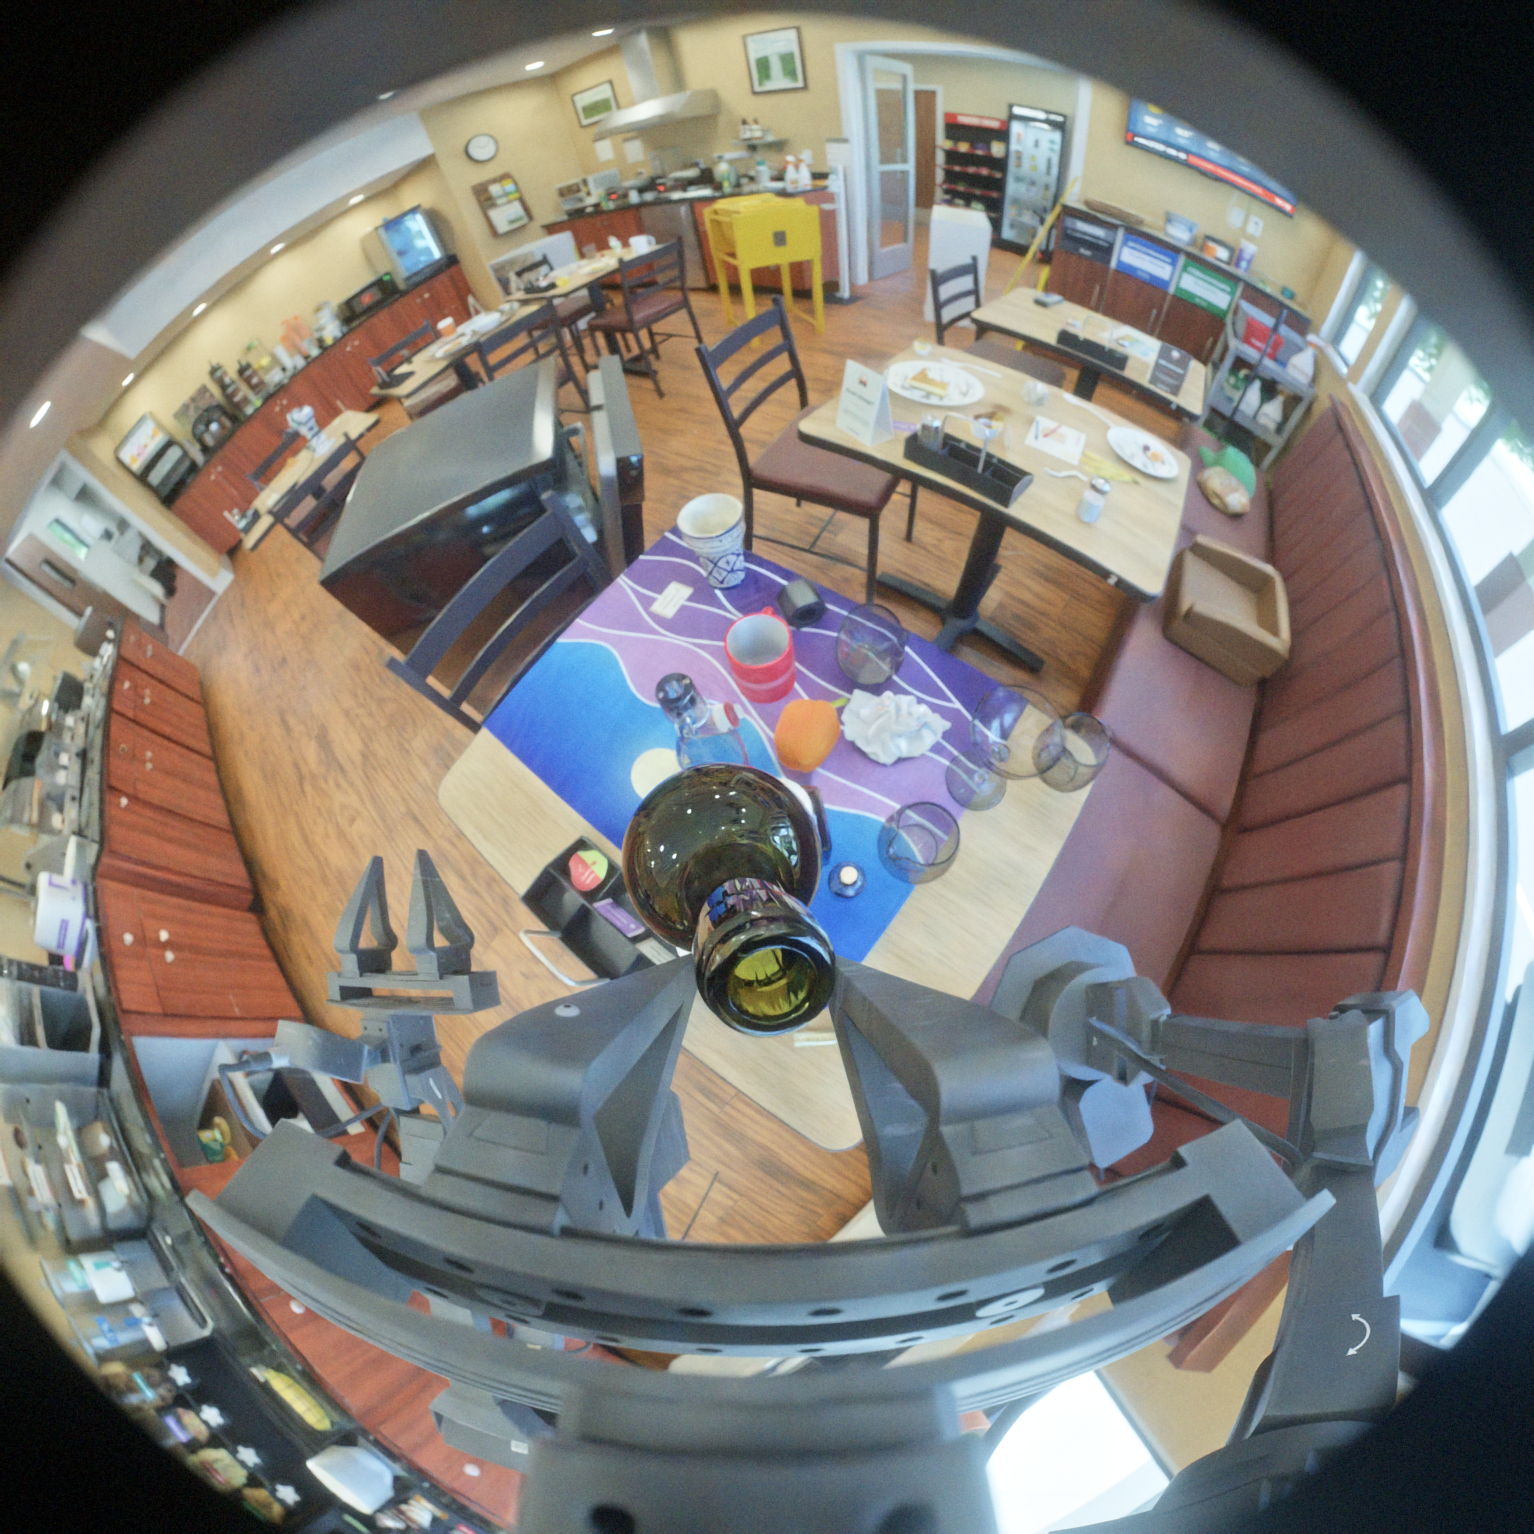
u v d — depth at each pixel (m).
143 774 1.113
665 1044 0.105
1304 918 0.455
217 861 1.299
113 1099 0.376
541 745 0.681
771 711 0.654
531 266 1.854
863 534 1.676
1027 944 0.759
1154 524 0.700
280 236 1.089
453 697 0.787
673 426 2.072
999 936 0.525
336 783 1.624
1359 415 0.546
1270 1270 0.150
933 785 0.595
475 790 0.673
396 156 1.134
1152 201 0.931
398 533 0.779
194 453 1.873
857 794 0.603
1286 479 0.945
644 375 2.339
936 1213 0.051
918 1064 0.066
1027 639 1.459
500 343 1.290
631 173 2.256
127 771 1.017
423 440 0.917
